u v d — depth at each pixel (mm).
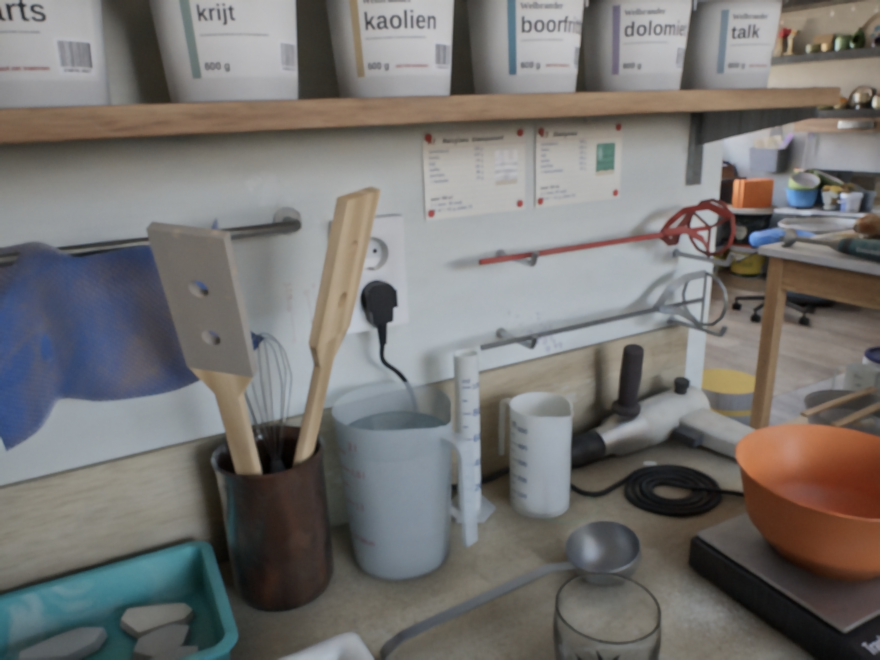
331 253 562
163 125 470
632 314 943
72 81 486
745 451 733
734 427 985
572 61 681
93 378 628
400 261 794
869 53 4153
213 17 513
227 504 683
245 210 718
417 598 725
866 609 615
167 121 471
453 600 720
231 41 522
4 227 618
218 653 588
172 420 739
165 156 667
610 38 733
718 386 2611
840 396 2378
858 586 645
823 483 761
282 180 728
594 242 879
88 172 639
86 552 719
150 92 646
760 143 5139
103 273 601
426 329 865
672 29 722
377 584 750
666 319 1074
